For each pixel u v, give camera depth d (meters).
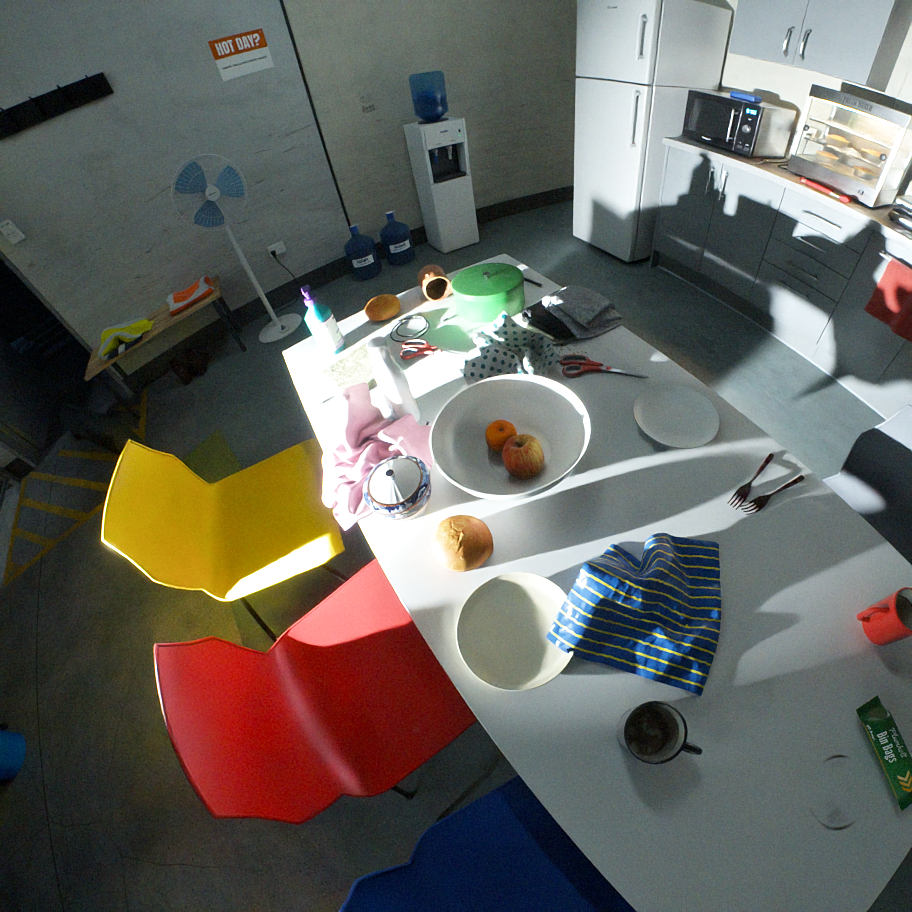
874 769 0.497
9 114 0.704
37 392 1.825
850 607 0.644
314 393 0.898
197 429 1.806
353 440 0.764
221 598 0.860
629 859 0.451
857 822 0.457
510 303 1.009
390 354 0.708
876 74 1.095
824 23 1.041
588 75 1.741
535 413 0.809
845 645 0.608
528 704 0.565
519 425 0.812
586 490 0.761
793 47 1.205
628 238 2.414
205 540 0.935
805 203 1.545
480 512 0.732
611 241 2.546
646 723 0.548
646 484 0.770
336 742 0.734
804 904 0.400
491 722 0.549
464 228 2.628
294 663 0.809
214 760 0.468
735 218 1.892
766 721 0.550
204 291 1.749
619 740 0.518
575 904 0.599
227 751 0.507
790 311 1.993
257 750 0.571
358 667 0.836
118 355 1.552
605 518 0.731
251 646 1.243
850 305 1.690
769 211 1.716
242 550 0.970
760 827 0.467
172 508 0.856
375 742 0.747
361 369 0.917
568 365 0.925
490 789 1.068
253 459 1.693
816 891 0.408
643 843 0.462
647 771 0.517
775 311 2.071
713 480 0.779
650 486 0.768
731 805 0.487
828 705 0.557
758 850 0.449
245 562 0.947
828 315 1.822
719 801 0.491
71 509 1.507
